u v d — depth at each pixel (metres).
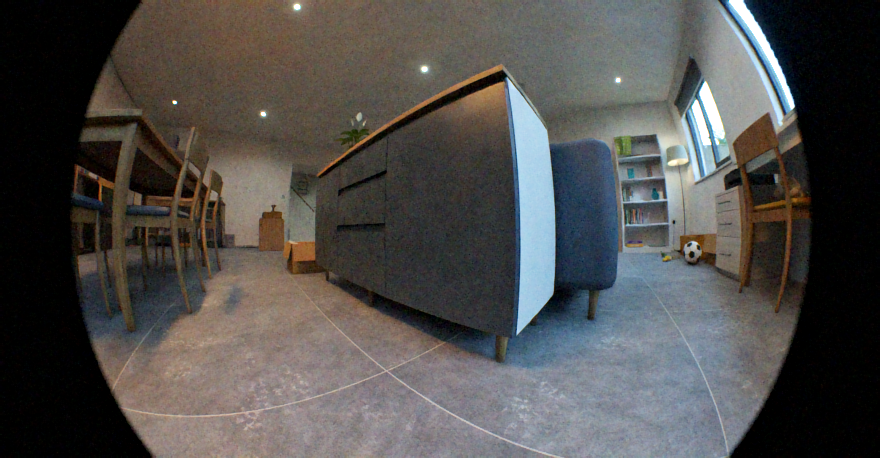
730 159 0.749
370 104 3.237
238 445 0.112
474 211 0.518
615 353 0.422
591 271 0.661
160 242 1.708
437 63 2.339
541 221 0.598
